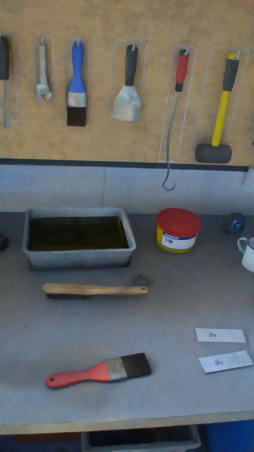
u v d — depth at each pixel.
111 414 0.732
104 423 0.726
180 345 0.885
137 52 1.009
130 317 0.945
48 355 0.833
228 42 1.015
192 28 0.986
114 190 1.456
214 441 1.266
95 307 0.963
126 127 1.129
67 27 0.956
